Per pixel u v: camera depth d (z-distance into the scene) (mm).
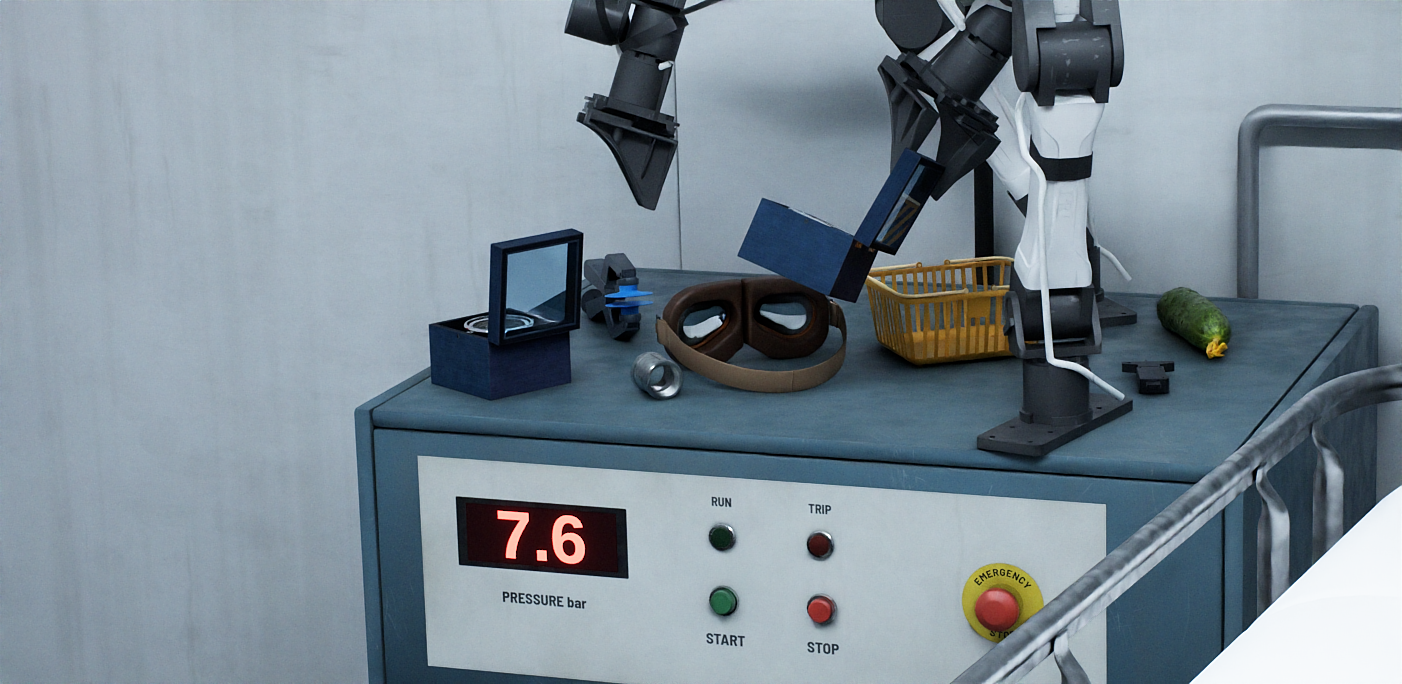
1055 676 3482
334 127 4441
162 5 4483
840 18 4187
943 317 3984
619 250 4350
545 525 3630
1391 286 4041
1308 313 3954
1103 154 4118
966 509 3473
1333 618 2445
